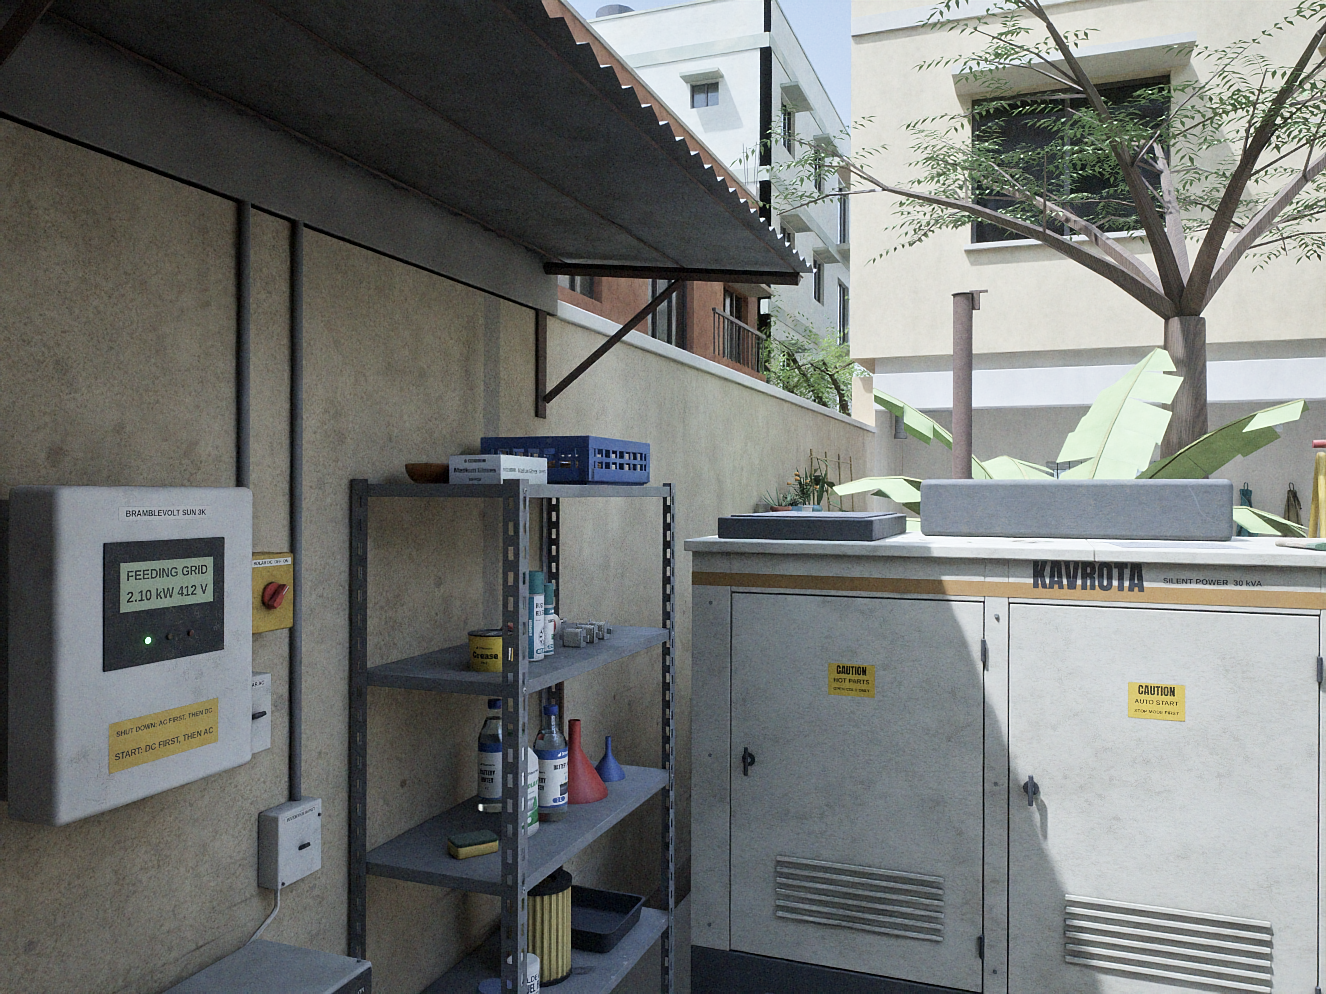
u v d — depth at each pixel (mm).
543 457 2447
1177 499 2999
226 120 1779
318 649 2041
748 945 2921
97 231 1560
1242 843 2474
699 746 2975
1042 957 2637
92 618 1385
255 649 1877
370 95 1618
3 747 1399
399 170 2119
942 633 2728
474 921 2607
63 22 1417
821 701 2846
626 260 2793
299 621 1957
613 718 3448
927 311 8515
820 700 2847
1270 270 7616
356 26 1344
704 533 4368
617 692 3479
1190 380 5525
